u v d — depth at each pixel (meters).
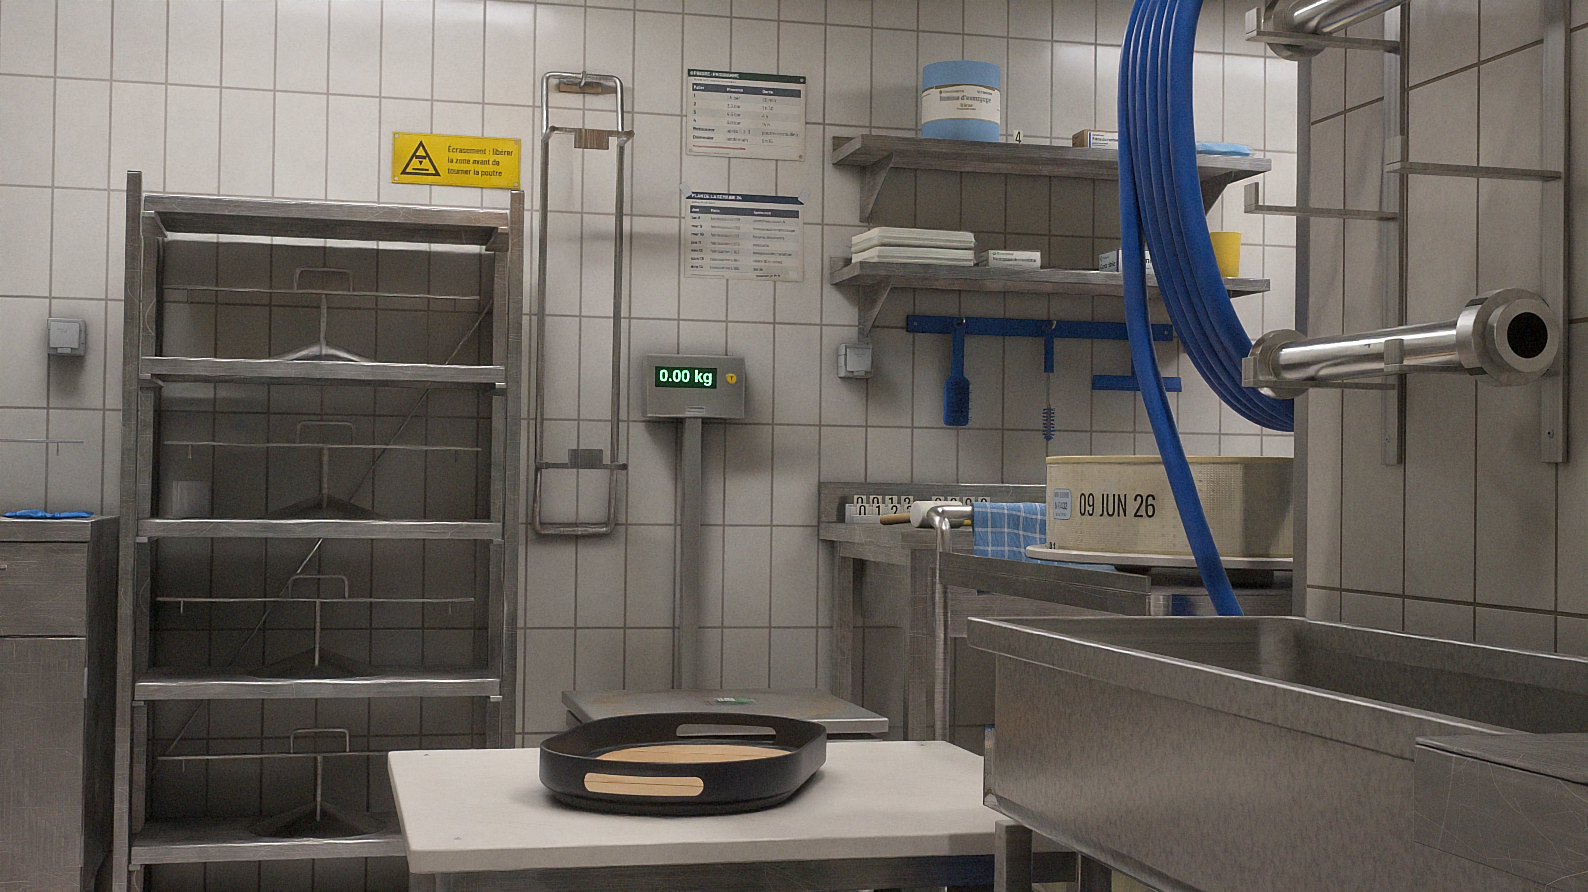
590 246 4.631
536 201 4.602
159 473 4.386
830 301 4.773
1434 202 1.844
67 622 3.820
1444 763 0.704
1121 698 1.606
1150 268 4.751
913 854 2.052
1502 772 0.669
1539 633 1.673
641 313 4.659
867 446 4.790
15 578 3.798
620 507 4.639
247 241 4.440
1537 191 1.687
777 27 4.751
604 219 4.641
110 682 4.272
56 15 4.348
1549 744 0.704
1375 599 1.935
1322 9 1.845
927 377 4.831
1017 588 2.676
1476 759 0.685
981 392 4.865
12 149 4.321
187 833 4.146
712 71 4.707
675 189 4.683
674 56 4.688
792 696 4.460
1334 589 2.013
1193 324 2.175
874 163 4.721
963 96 4.620
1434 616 1.831
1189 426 5.000
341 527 4.095
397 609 4.509
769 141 4.739
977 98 4.625
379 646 4.498
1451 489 1.808
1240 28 5.052
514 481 4.152
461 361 4.554
